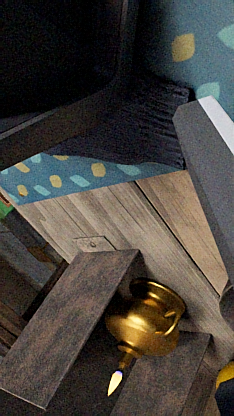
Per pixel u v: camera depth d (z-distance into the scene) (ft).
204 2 0.525
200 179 0.175
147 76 0.626
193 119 0.212
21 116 0.423
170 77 0.637
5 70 0.395
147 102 0.657
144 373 1.332
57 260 8.240
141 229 1.009
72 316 0.981
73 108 0.495
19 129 0.402
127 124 0.712
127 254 1.092
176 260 1.058
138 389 1.286
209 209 0.174
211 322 1.269
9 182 1.097
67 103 0.483
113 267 1.073
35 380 0.847
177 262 1.064
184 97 0.624
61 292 1.102
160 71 0.636
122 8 0.497
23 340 1.000
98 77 0.578
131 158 0.778
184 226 0.929
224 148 0.180
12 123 0.406
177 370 1.276
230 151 0.177
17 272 9.889
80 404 1.161
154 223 0.967
